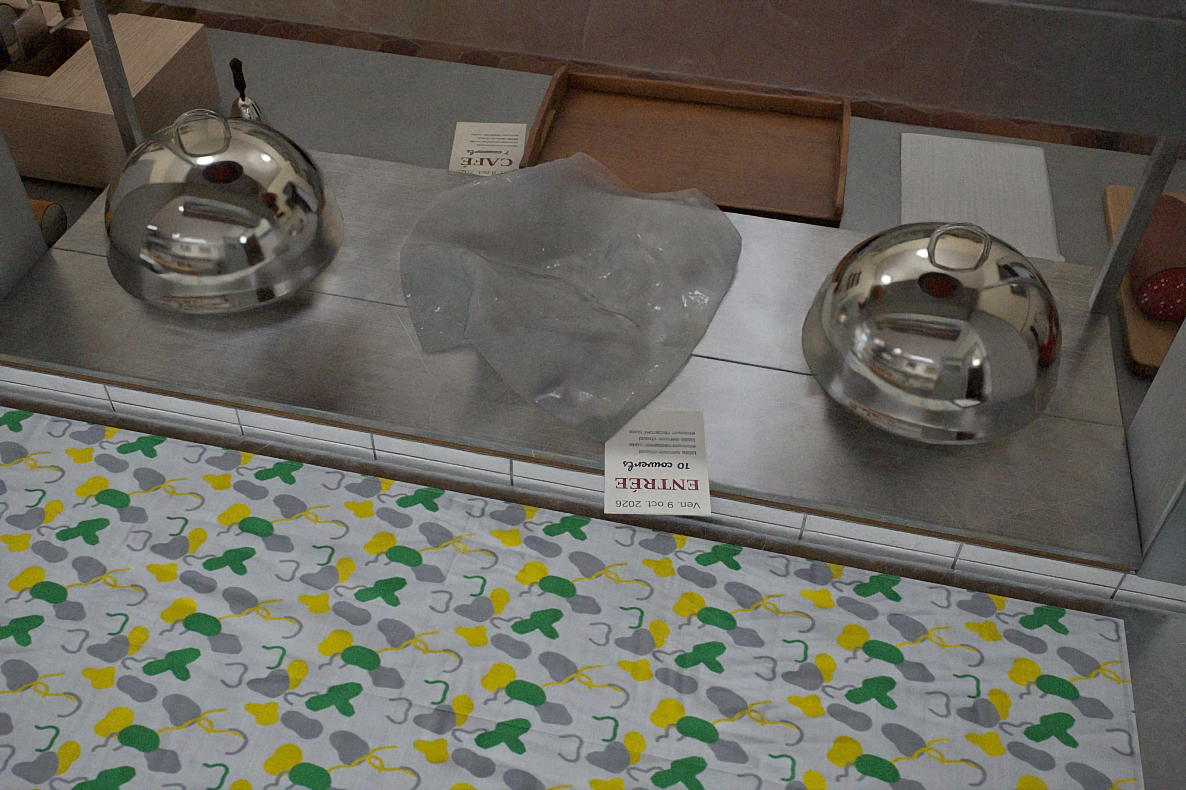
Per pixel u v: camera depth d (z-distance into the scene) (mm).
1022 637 1072
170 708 1002
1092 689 1035
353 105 1695
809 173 1586
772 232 1399
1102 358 1253
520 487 1188
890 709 1016
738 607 1088
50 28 1589
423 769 967
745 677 1035
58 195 1522
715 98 1698
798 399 1198
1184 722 1015
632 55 500
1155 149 1169
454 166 1587
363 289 1307
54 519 1144
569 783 961
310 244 1298
